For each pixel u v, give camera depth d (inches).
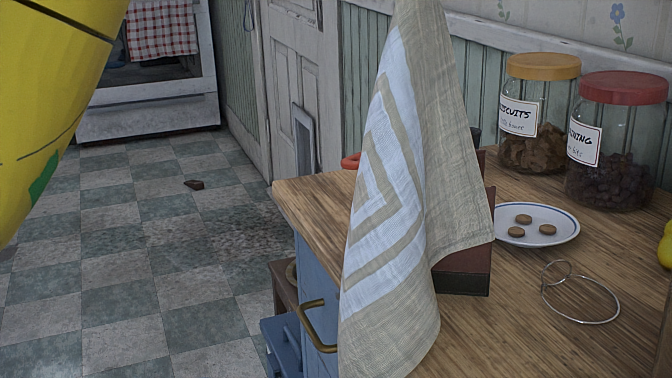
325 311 30.71
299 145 94.58
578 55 34.57
